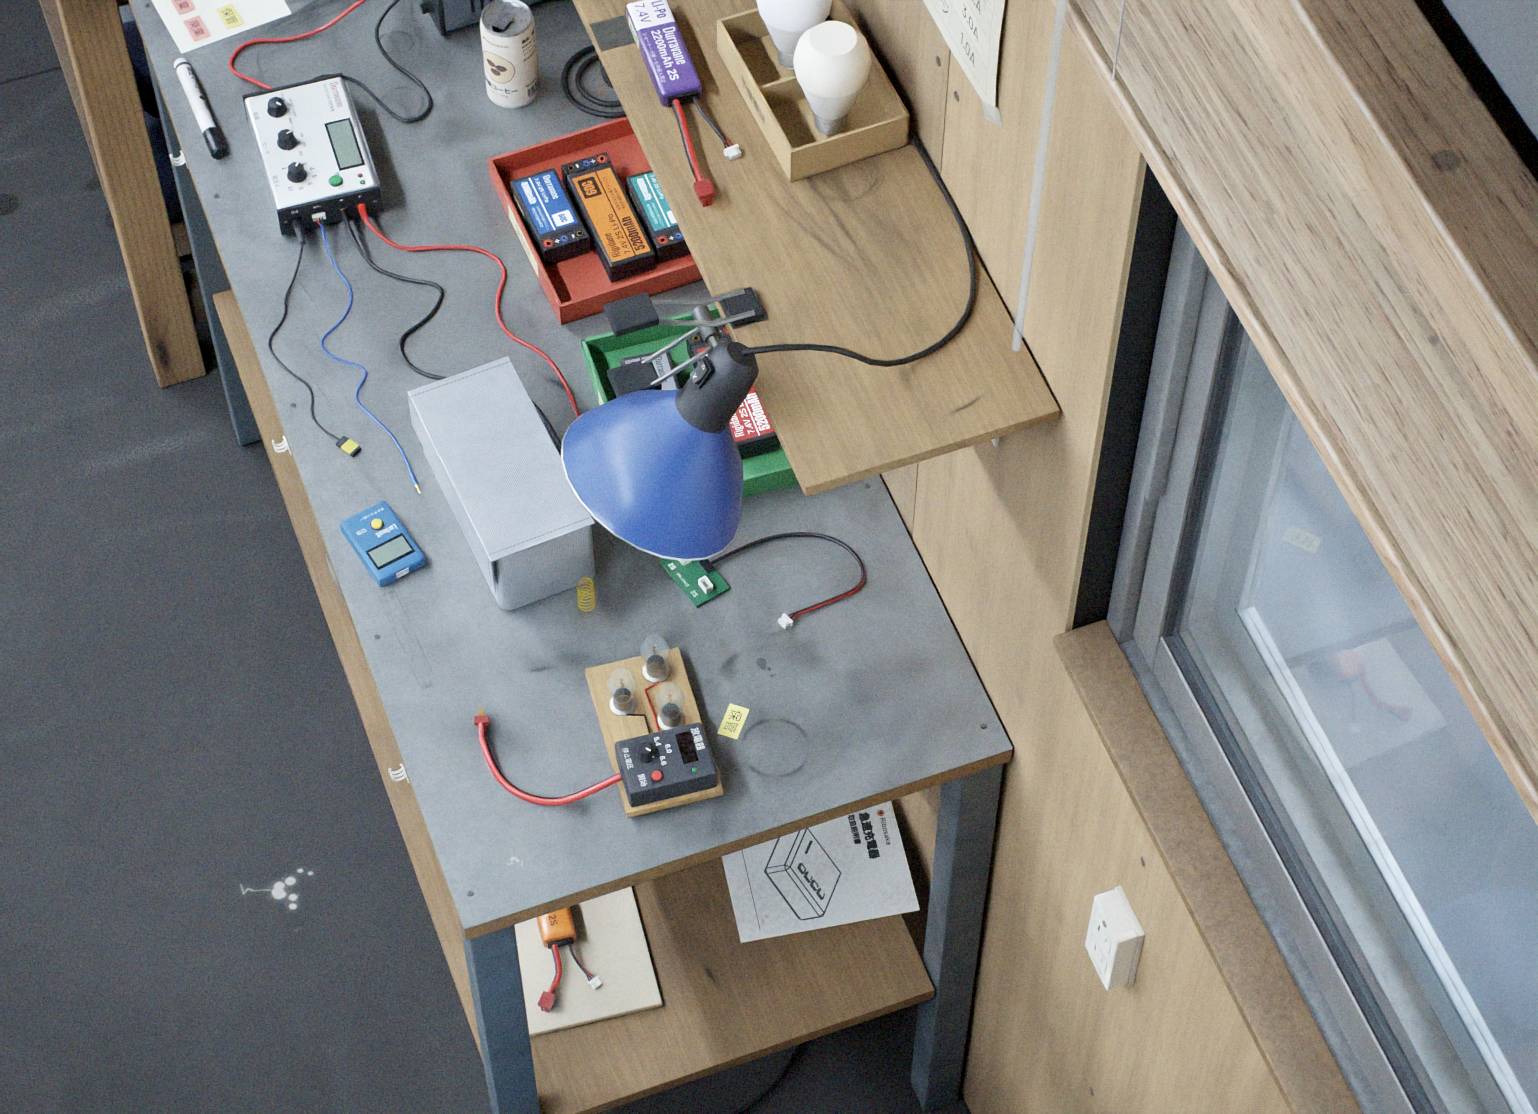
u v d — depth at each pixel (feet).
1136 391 7.181
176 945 11.157
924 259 7.698
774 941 10.073
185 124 10.086
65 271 12.903
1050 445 7.629
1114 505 7.561
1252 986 7.401
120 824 11.435
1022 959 9.430
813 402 7.450
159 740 11.636
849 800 8.677
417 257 9.774
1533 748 4.954
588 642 8.969
